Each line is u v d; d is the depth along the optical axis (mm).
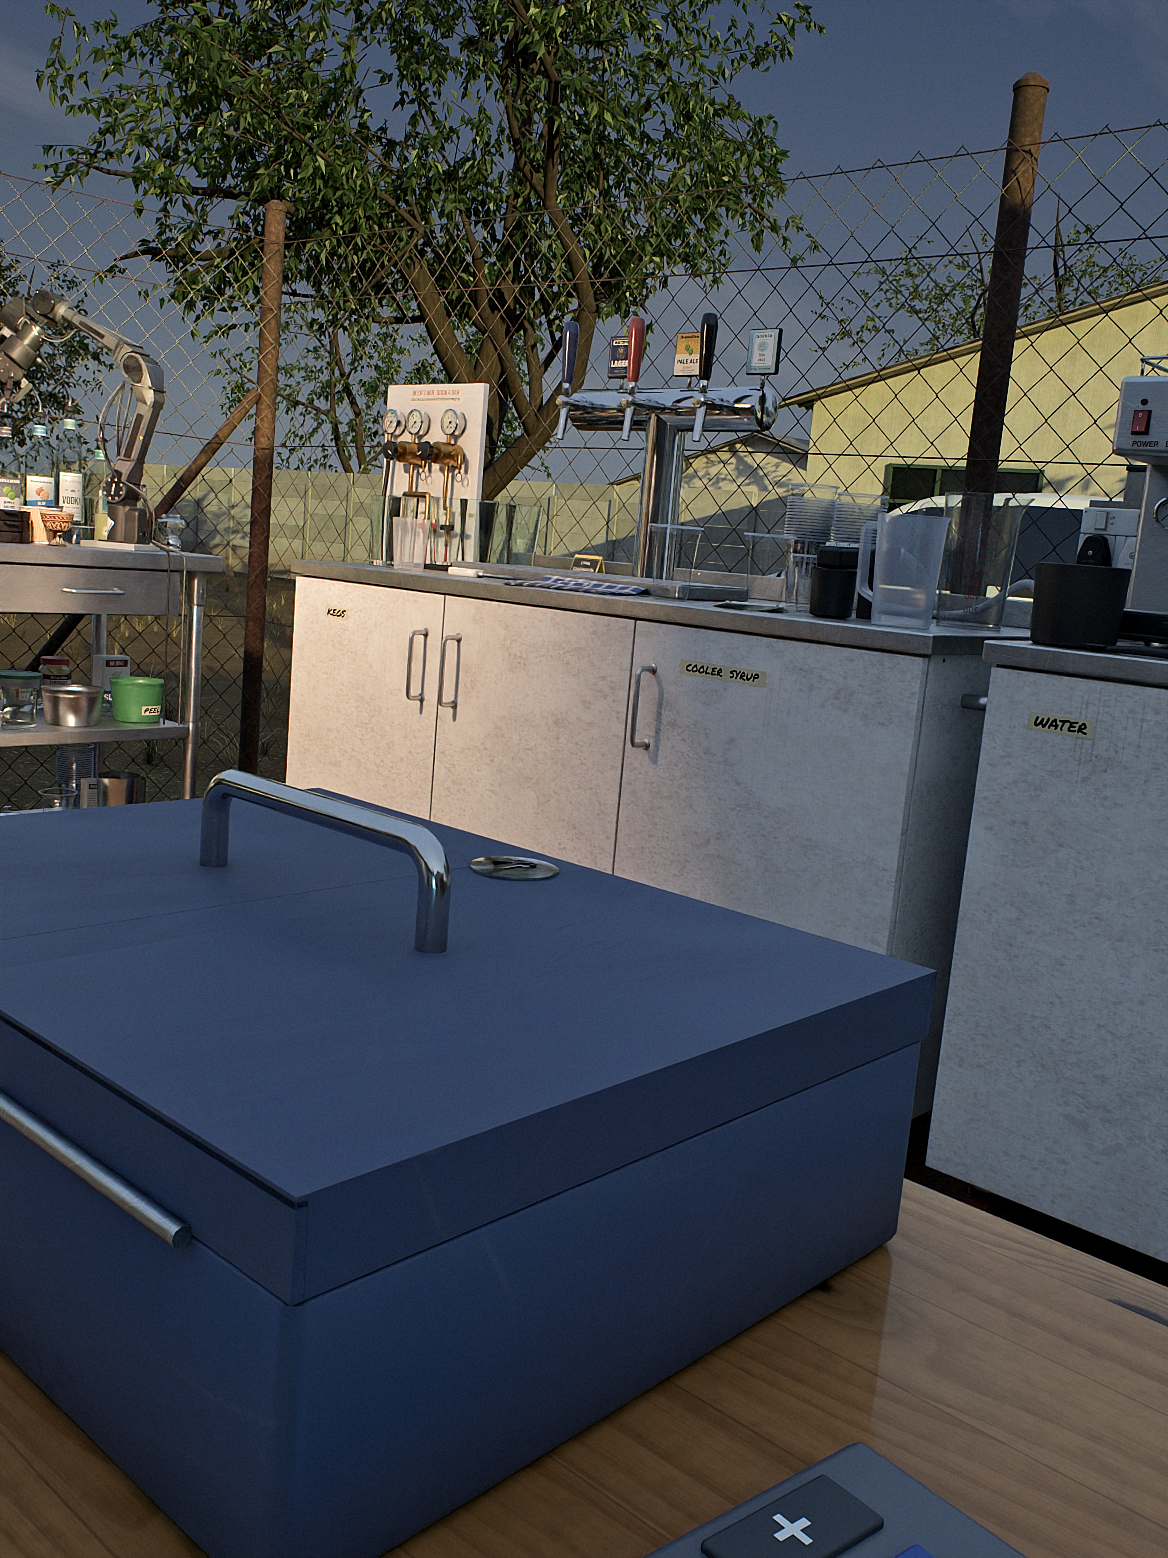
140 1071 309
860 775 2015
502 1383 312
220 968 383
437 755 2648
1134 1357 400
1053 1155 1850
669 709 2251
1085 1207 1824
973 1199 1984
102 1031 330
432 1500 301
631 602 2284
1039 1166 1865
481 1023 358
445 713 2625
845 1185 420
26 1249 337
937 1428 359
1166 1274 2003
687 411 2717
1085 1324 415
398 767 2730
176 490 3954
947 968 2161
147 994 358
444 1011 364
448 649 2607
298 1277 261
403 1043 339
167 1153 288
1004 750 1860
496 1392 311
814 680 2058
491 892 491
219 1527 284
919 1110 2176
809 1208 405
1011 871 1865
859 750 2013
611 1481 328
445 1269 291
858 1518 295
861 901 2028
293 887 475
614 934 451
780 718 2104
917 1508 303
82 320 3166
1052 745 1814
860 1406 365
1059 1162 1845
